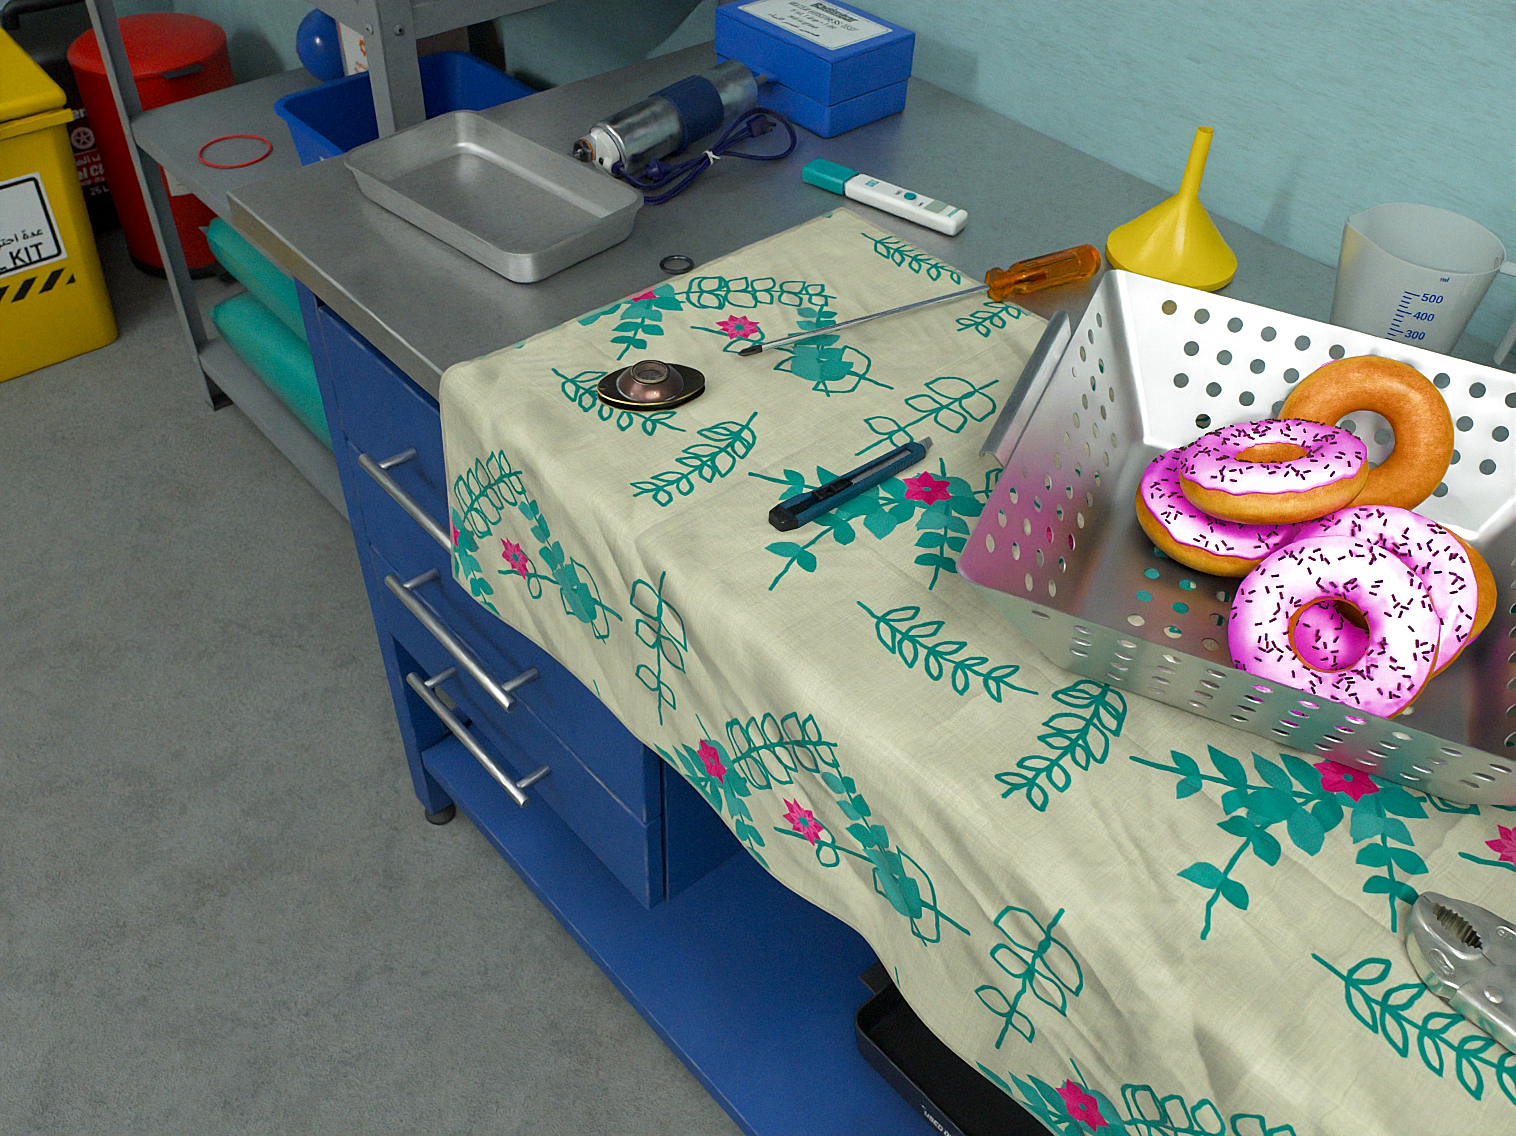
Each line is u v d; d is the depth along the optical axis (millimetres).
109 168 2473
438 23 1221
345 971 1525
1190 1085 594
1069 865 627
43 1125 1374
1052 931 626
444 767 1551
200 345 2238
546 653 1076
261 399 2131
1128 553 794
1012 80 1240
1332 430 748
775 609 748
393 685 1506
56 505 2103
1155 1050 605
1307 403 792
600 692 929
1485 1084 553
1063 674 721
